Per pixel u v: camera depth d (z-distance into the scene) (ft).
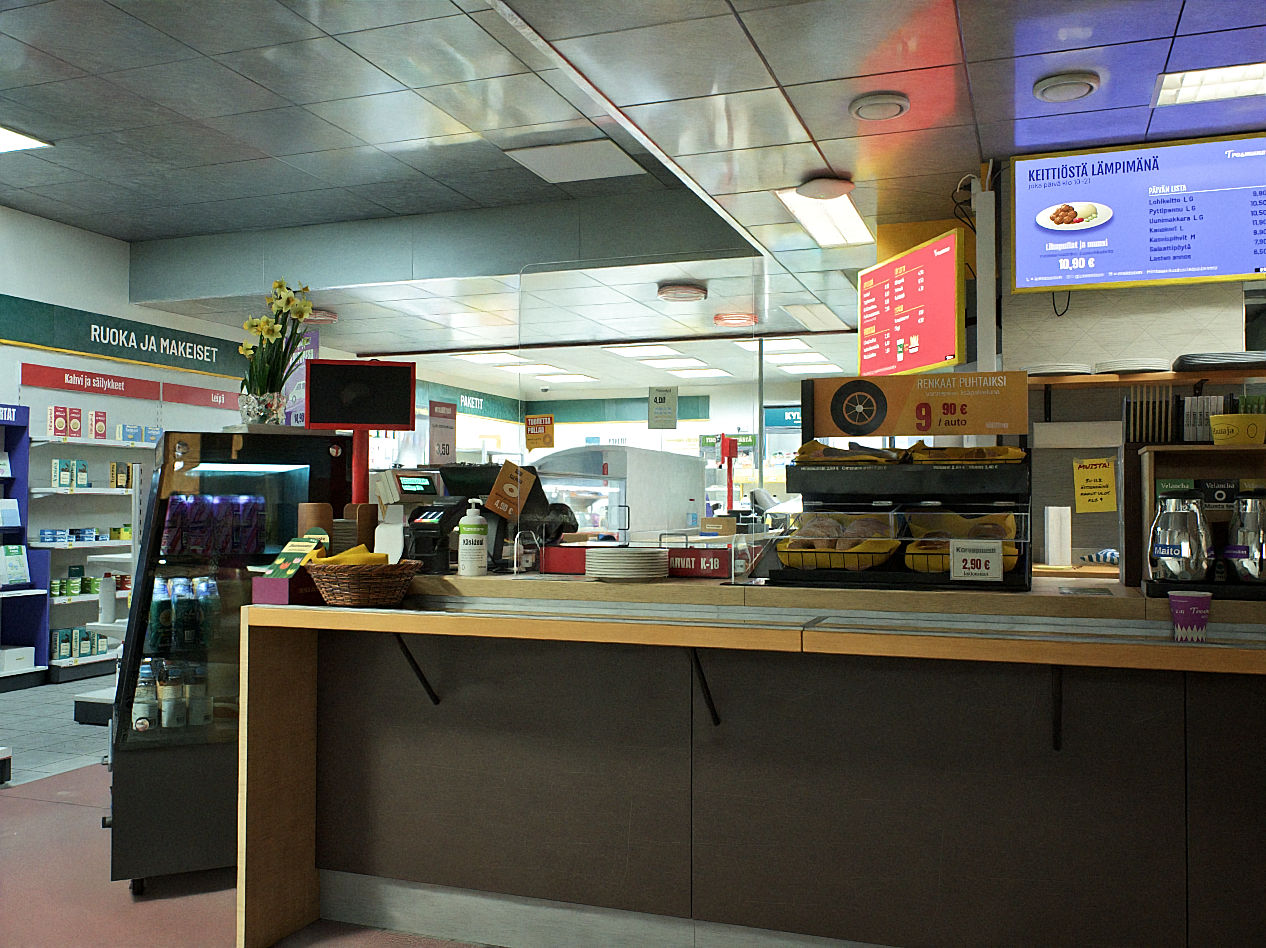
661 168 20.055
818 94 12.590
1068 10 10.437
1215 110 13.057
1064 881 7.647
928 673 7.991
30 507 23.204
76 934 9.395
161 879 10.776
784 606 8.294
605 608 8.730
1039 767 7.721
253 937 8.958
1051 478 14.682
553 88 16.247
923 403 9.731
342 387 10.169
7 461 22.493
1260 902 7.241
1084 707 7.633
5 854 11.526
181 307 26.405
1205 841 7.359
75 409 23.286
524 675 9.077
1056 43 11.181
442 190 21.507
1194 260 13.934
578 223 22.038
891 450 9.601
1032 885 7.716
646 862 8.679
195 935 9.381
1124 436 8.750
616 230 21.758
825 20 10.669
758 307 26.152
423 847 9.353
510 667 9.122
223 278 24.965
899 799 8.037
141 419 26.091
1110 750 7.570
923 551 8.220
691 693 8.595
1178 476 8.373
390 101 16.763
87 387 24.549
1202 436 8.492
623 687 8.782
